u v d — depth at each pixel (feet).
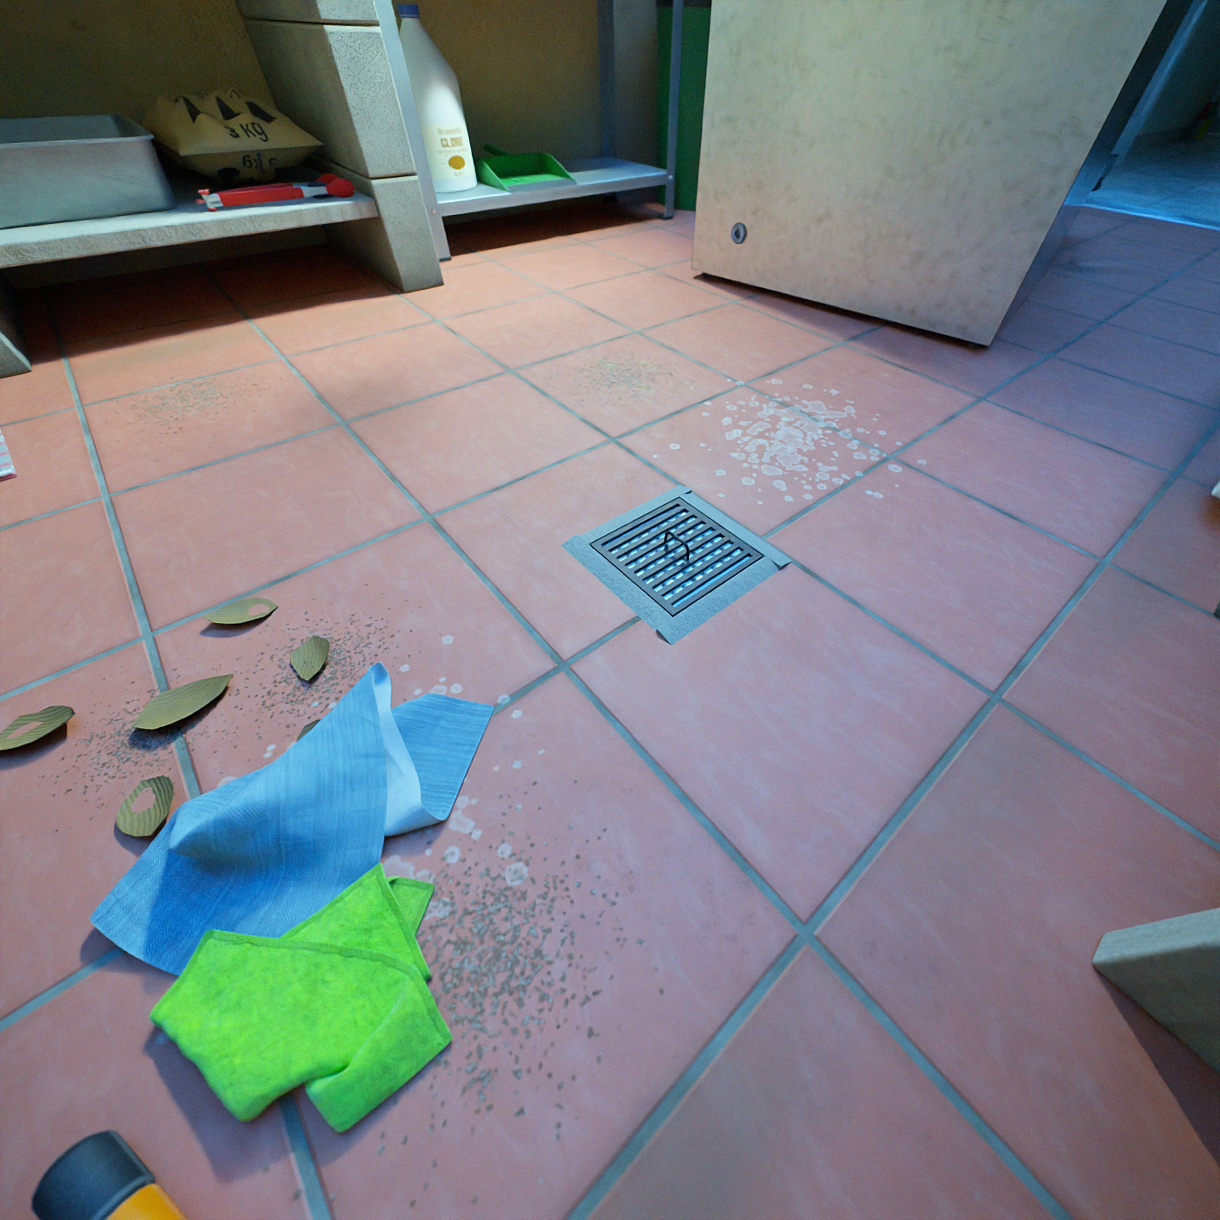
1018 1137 0.955
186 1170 0.900
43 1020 1.027
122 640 1.646
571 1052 1.017
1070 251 5.051
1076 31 2.370
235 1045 0.966
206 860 1.200
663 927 1.162
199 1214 0.867
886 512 2.199
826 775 1.411
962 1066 1.019
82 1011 1.038
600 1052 1.018
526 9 4.514
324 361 3.005
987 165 2.801
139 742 1.419
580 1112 0.961
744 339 3.389
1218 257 5.054
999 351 3.374
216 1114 0.946
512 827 1.298
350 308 3.558
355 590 1.817
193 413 2.579
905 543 2.068
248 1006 1.021
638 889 1.212
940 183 2.958
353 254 4.190
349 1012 1.012
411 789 1.318
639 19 5.121
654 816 1.325
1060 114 2.544
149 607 1.740
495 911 1.171
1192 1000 0.980
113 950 1.106
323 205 3.220
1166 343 3.545
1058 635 1.768
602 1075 0.996
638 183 4.994
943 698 1.587
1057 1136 0.957
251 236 4.222
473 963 1.108
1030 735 1.510
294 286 3.813
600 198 5.915
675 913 1.181
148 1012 1.040
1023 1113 0.977
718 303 3.821
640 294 3.904
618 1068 1.003
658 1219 0.878
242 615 1.725
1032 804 1.374
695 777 1.397
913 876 1.248
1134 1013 1.083
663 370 3.050
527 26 4.587
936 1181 0.916
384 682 1.558
